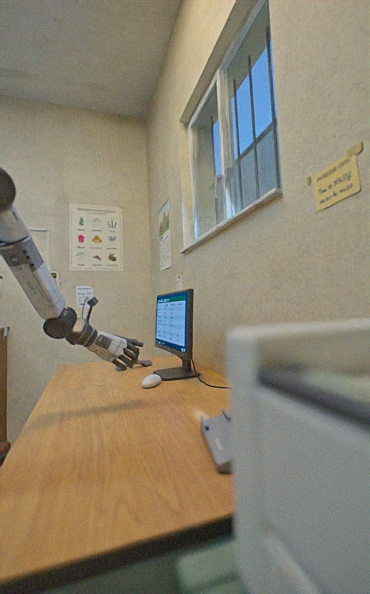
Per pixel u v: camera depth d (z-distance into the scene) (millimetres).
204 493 445
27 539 369
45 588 325
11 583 316
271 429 194
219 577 254
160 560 379
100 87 2289
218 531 392
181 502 427
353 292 608
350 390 148
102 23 1781
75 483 485
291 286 793
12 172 2298
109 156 2552
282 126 820
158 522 389
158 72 2168
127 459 556
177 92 1751
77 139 2479
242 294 1047
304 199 741
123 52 1987
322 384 162
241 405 232
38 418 794
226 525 396
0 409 1985
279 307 845
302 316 754
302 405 169
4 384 2086
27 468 539
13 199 633
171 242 1925
